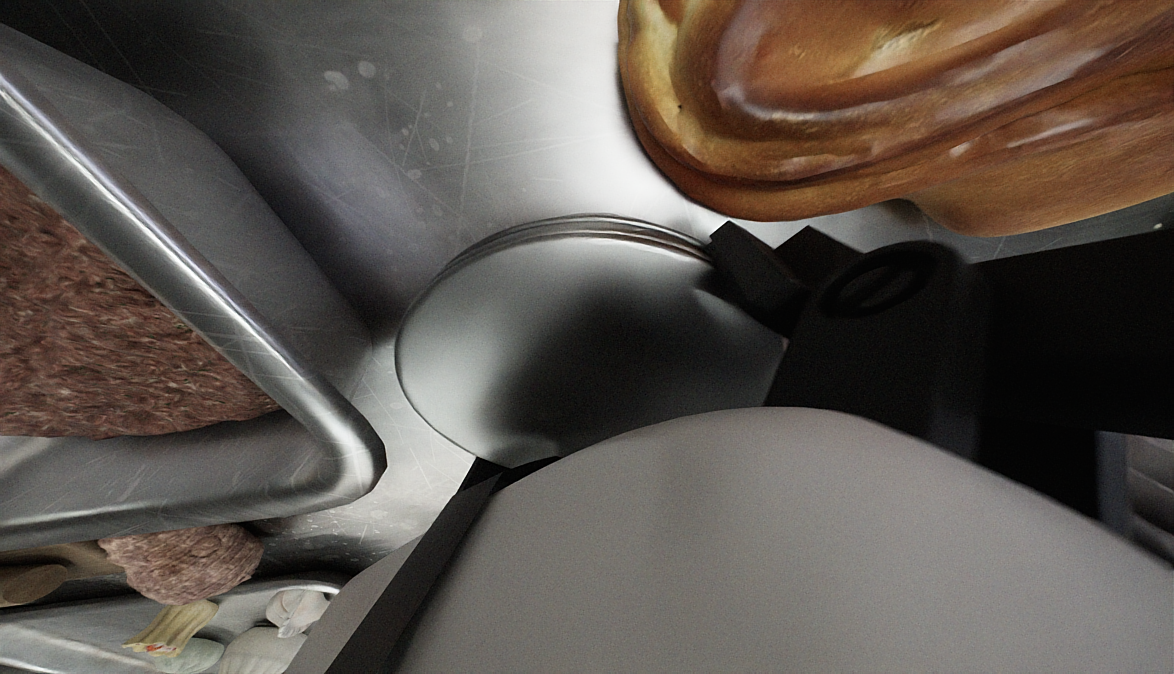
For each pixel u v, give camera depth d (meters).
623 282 0.061
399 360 0.071
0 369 0.112
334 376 0.094
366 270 0.120
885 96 0.061
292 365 0.067
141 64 0.089
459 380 0.074
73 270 0.081
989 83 0.058
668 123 0.074
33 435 0.119
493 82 0.091
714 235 0.067
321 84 0.091
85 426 0.117
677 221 0.110
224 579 0.191
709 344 0.068
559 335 0.067
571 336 0.067
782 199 0.089
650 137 0.087
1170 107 0.059
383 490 0.192
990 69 0.056
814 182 0.077
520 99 0.093
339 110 0.094
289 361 0.066
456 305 0.064
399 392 0.151
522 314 0.065
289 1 0.083
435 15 0.084
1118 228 0.109
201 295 0.058
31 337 0.109
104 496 0.104
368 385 0.149
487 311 0.064
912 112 0.062
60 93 0.060
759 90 0.062
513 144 0.098
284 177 0.104
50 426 0.119
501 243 0.061
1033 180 0.074
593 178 0.103
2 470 0.118
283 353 0.066
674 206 0.107
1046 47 0.054
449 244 0.115
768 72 0.061
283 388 0.069
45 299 0.083
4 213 0.083
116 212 0.051
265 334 0.063
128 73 0.091
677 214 0.109
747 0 0.053
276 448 0.105
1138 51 0.053
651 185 0.104
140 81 0.091
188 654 0.304
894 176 0.076
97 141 0.062
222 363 0.093
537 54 0.087
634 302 0.063
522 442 0.084
